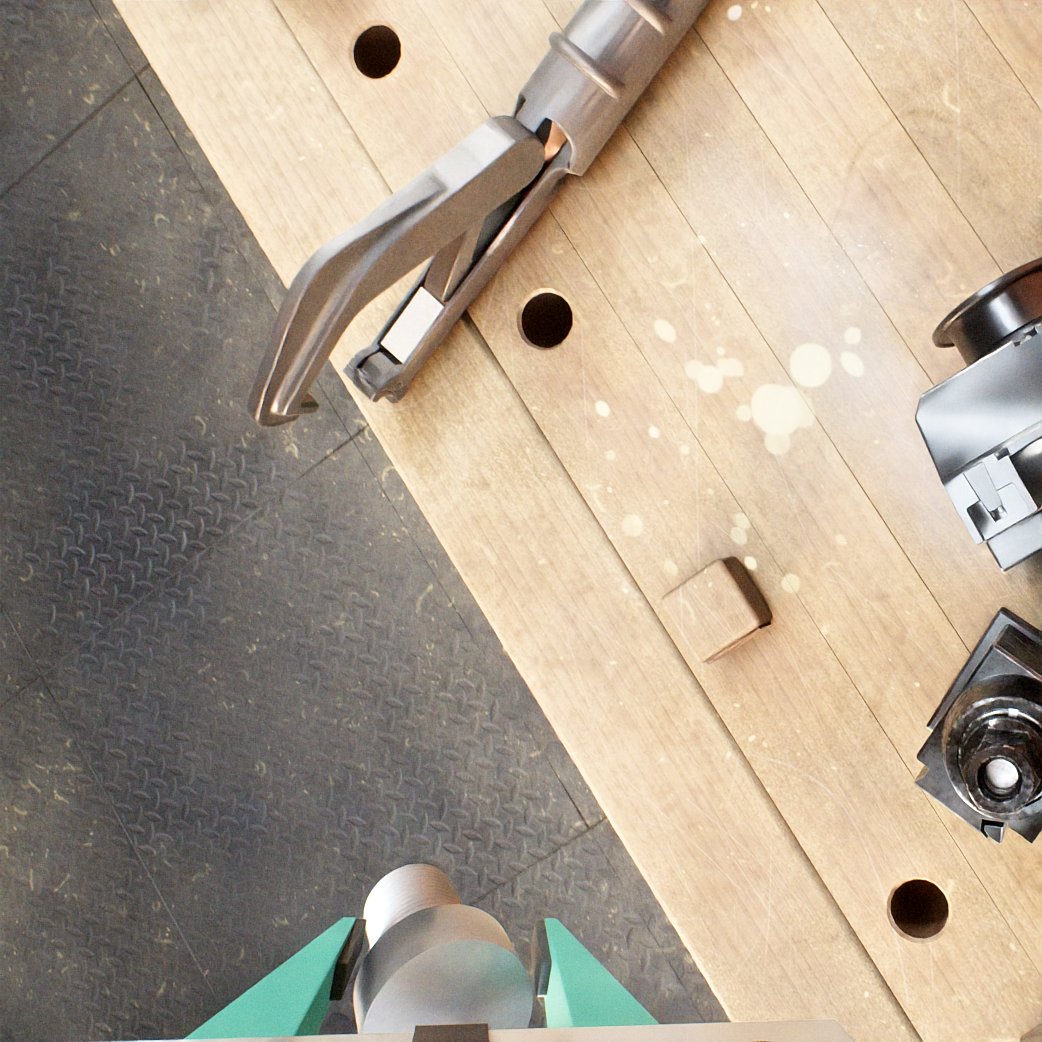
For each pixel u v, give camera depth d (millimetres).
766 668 348
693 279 351
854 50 341
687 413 352
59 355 1446
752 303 348
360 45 377
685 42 351
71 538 1444
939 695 337
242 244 1393
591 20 326
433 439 369
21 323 1457
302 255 378
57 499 1448
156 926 1423
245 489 1395
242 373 1394
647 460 355
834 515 343
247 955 1398
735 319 349
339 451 1369
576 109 331
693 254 351
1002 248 333
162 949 1421
